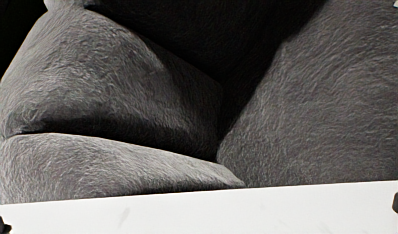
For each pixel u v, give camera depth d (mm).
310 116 211
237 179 245
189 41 217
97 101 186
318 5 208
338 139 200
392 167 183
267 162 233
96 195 161
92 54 186
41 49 189
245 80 244
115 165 173
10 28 1121
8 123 176
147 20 197
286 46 222
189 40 216
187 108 235
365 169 191
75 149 168
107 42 189
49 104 174
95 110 186
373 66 187
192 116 240
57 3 197
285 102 222
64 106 177
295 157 219
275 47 228
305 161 215
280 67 225
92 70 186
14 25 1120
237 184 236
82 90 183
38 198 170
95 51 186
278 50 226
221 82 262
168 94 221
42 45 191
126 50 195
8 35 1131
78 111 181
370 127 188
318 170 209
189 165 213
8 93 184
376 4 185
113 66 192
